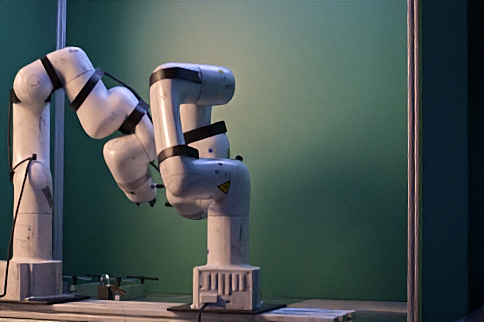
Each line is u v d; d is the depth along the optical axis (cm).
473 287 240.1
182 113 222.7
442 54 207.3
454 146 218.5
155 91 209.6
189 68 212.1
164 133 205.7
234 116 282.4
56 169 298.8
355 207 269.9
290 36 277.8
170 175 203.5
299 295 274.2
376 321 217.7
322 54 274.5
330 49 273.8
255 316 200.0
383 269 266.8
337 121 272.4
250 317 200.3
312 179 274.2
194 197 205.6
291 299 269.8
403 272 264.9
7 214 277.2
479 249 248.3
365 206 269.0
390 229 266.5
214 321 203.4
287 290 275.4
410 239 189.0
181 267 286.2
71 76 225.7
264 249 278.1
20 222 222.9
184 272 285.8
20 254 222.6
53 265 222.4
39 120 236.5
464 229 229.1
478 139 248.0
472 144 239.8
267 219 278.1
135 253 291.1
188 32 288.1
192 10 287.9
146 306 214.7
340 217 271.2
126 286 265.7
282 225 276.6
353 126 270.9
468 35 236.4
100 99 226.7
